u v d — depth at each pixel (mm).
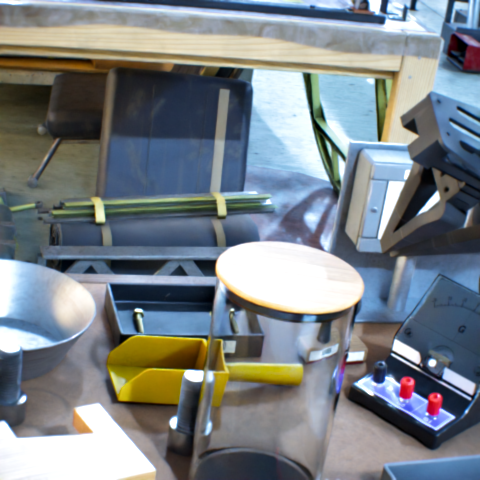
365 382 1034
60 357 994
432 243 752
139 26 2629
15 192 3747
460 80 5784
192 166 3660
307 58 2755
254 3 2746
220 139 3666
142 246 3115
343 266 843
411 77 2834
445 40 6219
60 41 2601
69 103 3820
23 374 976
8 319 1073
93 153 4153
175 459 919
